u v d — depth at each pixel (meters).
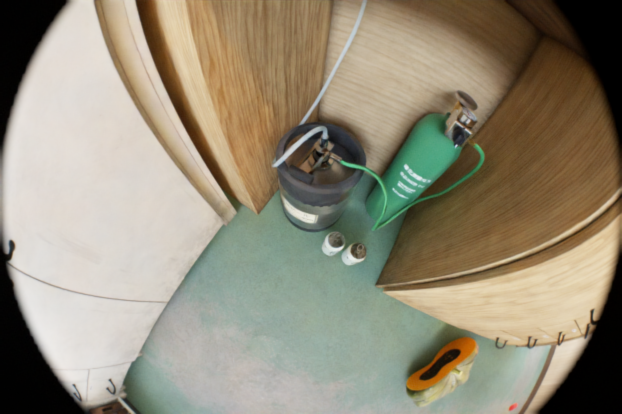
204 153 0.537
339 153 0.574
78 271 0.156
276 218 0.757
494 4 0.122
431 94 0.440
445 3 0.211
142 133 0.235
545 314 0.129
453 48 0.297
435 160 0.398
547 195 0.122
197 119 0.372
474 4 0.163
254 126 0.440
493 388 0.331
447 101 0.423
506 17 0.125
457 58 0.311
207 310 0.573
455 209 0.400
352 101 0.623
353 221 0.774
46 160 0.069
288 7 0.268
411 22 0.308
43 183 0.070
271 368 0.500
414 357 0.525
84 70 0.079
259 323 0.576
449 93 0.401
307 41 0.399
